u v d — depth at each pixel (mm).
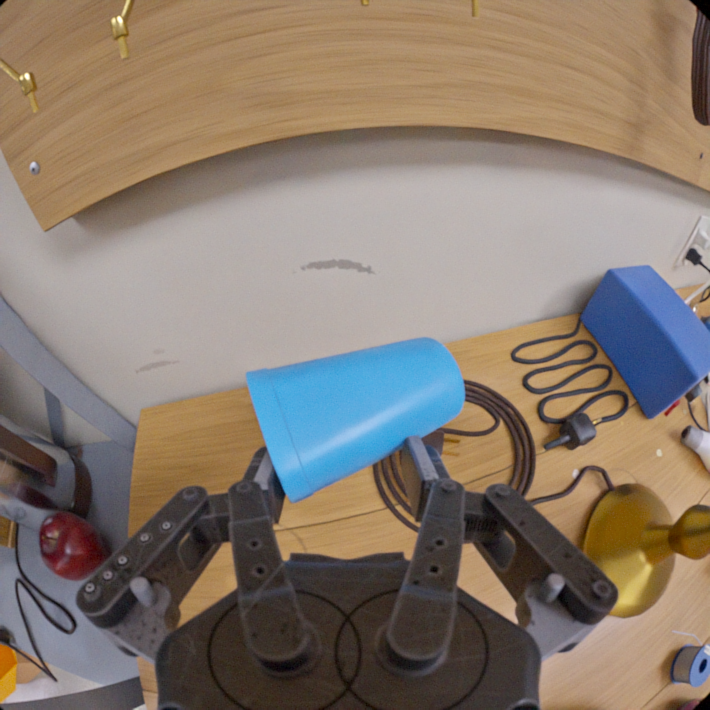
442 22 86
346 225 209
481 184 198
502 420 267
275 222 195
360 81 111
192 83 92
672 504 172
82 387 247
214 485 247
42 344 194
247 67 94
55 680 111
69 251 156
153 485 246
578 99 116
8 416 263
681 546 98
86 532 207
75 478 267
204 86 96
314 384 126
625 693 73
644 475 201
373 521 222
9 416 264
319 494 240
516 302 320
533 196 211
